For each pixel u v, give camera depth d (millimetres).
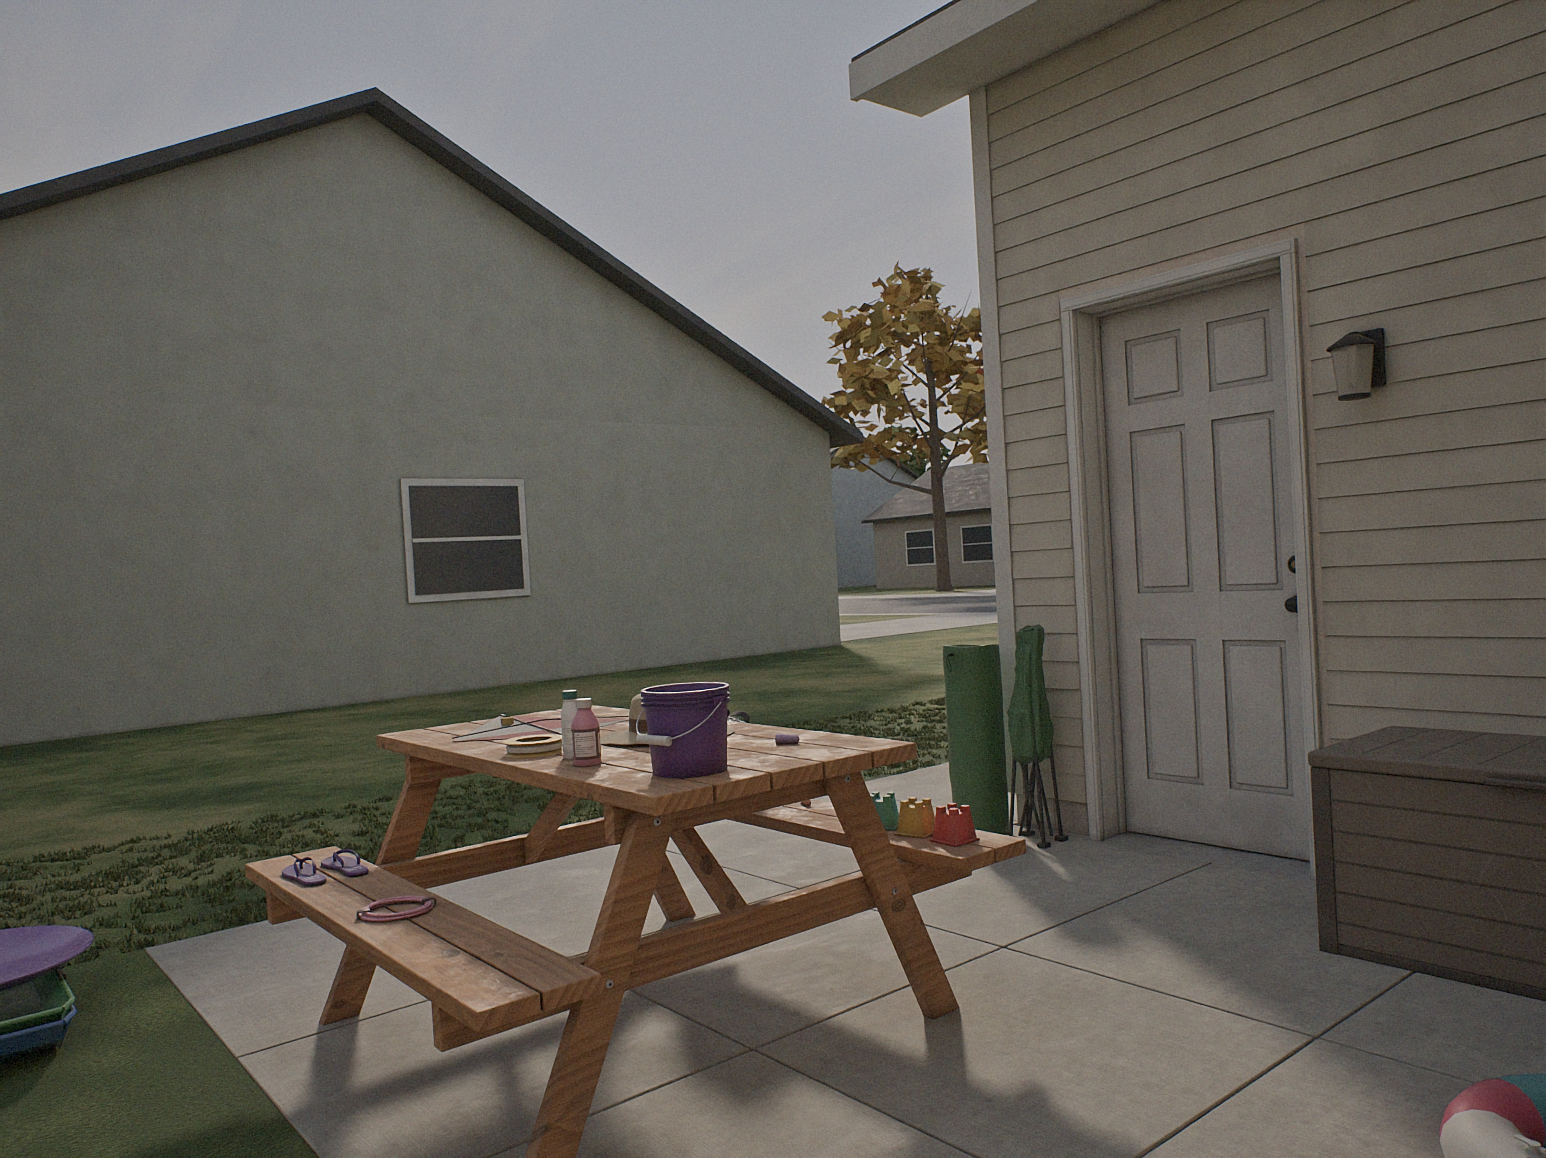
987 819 4550
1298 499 3727
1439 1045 2504
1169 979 2976
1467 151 3309
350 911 2533
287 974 3424
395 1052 2799
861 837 2659
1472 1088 2051
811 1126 2307
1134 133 4149
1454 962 2852
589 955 2216
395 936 2330
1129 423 4390
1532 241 3197
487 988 1999
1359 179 3548
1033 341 4557
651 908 3883
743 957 3338
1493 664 3331
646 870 2275
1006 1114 2309
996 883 3939
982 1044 2647
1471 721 3389
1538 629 3235
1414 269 3441
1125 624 4455
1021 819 4490
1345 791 3040
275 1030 2986
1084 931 3390
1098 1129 2228
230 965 3540
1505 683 3312
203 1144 2384
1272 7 3728
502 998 1946
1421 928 2909
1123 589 4453
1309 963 3031
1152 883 3832
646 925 3698
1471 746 3036
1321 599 3720
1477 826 2793
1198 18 3928
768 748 2618
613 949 2222
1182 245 4026
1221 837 4188
